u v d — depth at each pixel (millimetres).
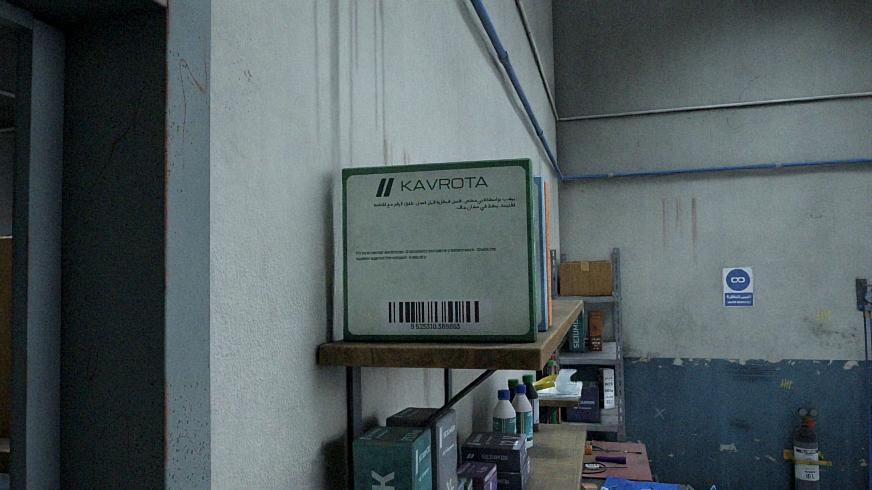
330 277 739
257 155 591
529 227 673
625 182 4334
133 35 475
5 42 2307
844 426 3889
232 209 548
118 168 473
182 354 471
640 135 4320
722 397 4096
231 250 545
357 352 679
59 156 485
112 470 462
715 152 4179
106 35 482
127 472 458
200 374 491
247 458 557
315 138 712
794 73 4064
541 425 1729
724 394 4094
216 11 534
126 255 467
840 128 3974
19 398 452
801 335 3982
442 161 1273
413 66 1097
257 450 573
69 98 490
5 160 3447
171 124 468
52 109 480
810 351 3963
